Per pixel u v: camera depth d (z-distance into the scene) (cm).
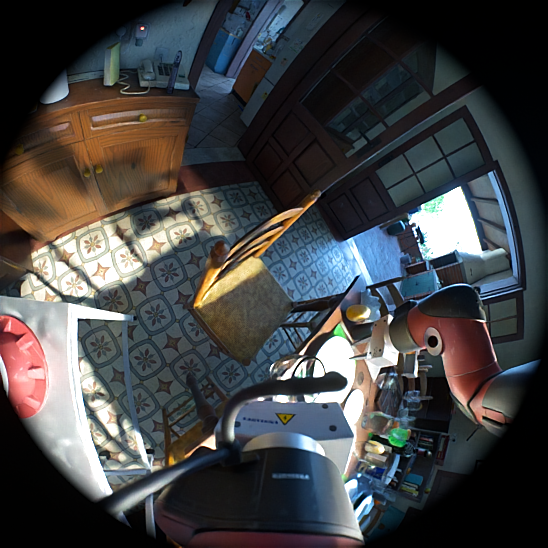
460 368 13.0
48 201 38.6
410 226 408.4
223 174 144.6
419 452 35.3
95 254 75.7
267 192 163.7
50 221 46.5
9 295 35.0
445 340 16.6
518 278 73.7
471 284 228.0
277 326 82.6
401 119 61.3
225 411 6.2
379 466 43.3
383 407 66.2
